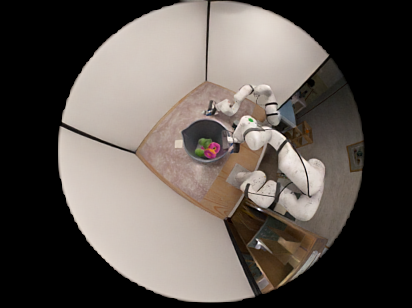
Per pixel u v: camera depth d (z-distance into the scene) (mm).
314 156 823
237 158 755
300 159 164
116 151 422
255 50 394
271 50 317
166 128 790
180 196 622
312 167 141
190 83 846
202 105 894
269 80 597
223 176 706
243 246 576
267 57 398
